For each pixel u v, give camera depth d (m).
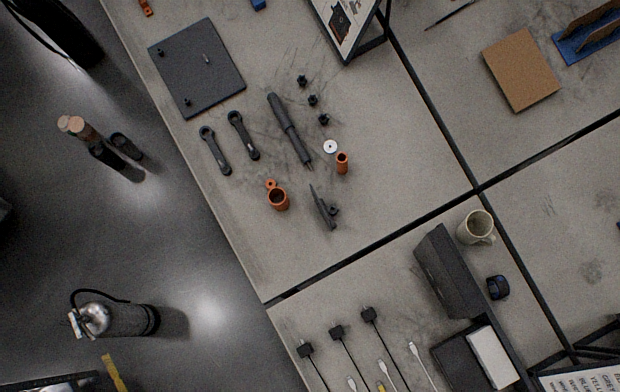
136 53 1.027
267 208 1.008
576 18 0.952
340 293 0.999
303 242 1.004
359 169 1.012
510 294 0.997
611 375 0.751
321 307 0.997
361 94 1.020
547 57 1.022
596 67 1.021
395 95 1.020
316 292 0.999
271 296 0.999
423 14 1.029
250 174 1.012
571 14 1.027
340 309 0.997
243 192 1.010
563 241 1.002
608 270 0.998
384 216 1.006
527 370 0.984
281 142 1.015
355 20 0.932
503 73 1.002
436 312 0.996
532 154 1.012
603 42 1.017
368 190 1.009
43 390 1.648
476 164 1.011
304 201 1.009
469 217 0.957
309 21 1.029
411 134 1.015
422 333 0.994
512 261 1.000
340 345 0.993
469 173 1.027
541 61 1.003
